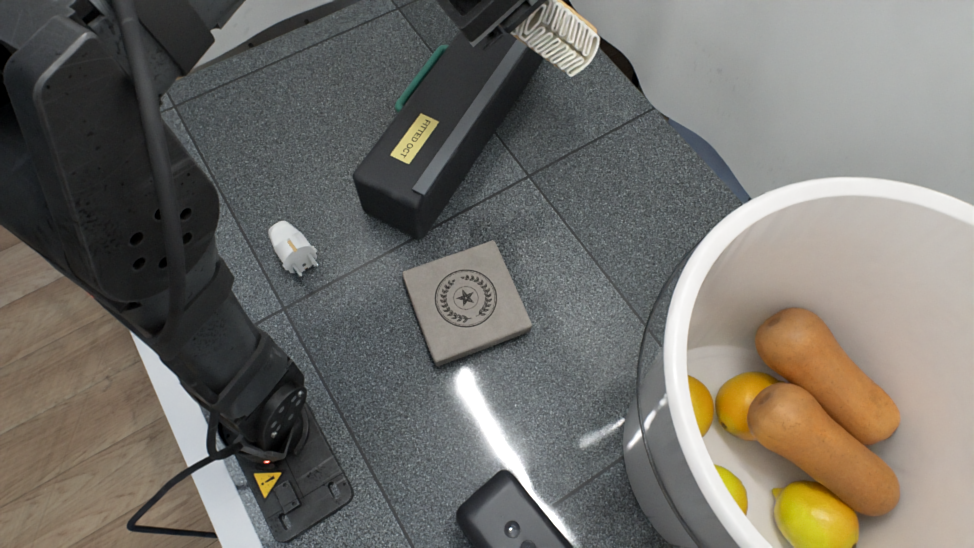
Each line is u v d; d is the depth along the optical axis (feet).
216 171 2.348
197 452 1.937
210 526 4.022
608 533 1.852
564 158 2.400
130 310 0.950
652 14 2.328
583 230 2.271
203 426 1.969
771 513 1.872
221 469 1.917
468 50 2.293
